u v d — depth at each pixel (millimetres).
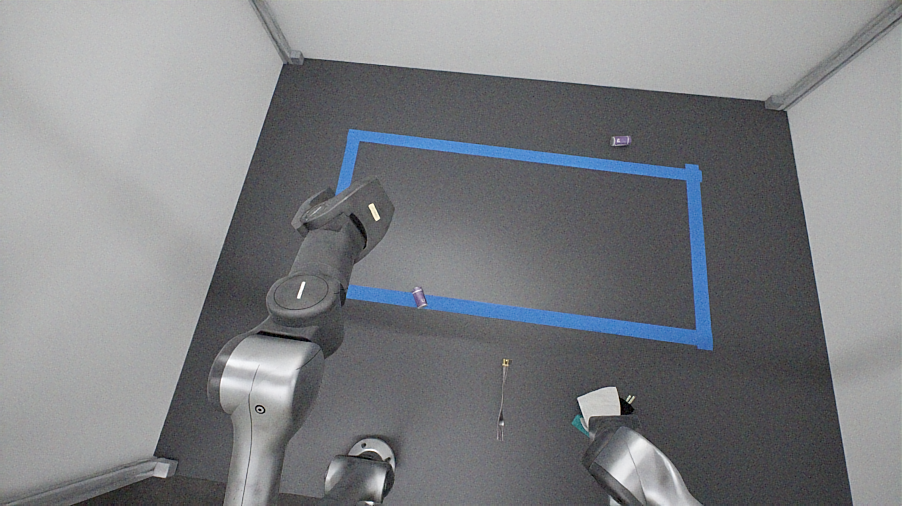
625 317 869
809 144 948
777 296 877
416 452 791
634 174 980
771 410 803
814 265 894
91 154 596
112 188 637
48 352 568
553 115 1040
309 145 1025
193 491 1494
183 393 835
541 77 1069
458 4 889
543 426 802
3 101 479
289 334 323
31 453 562
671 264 905
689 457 779
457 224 947
